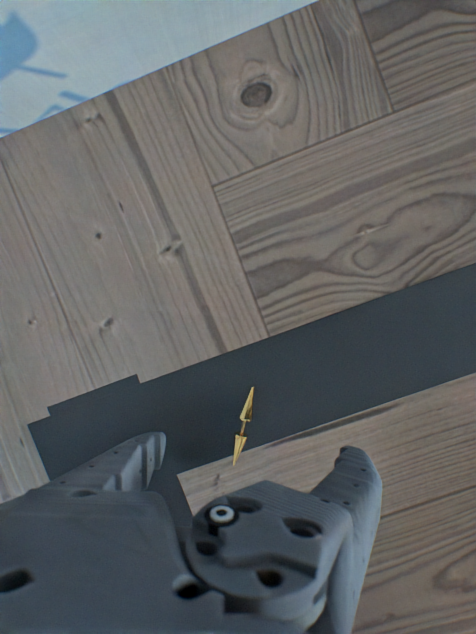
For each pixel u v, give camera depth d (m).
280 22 0.145
